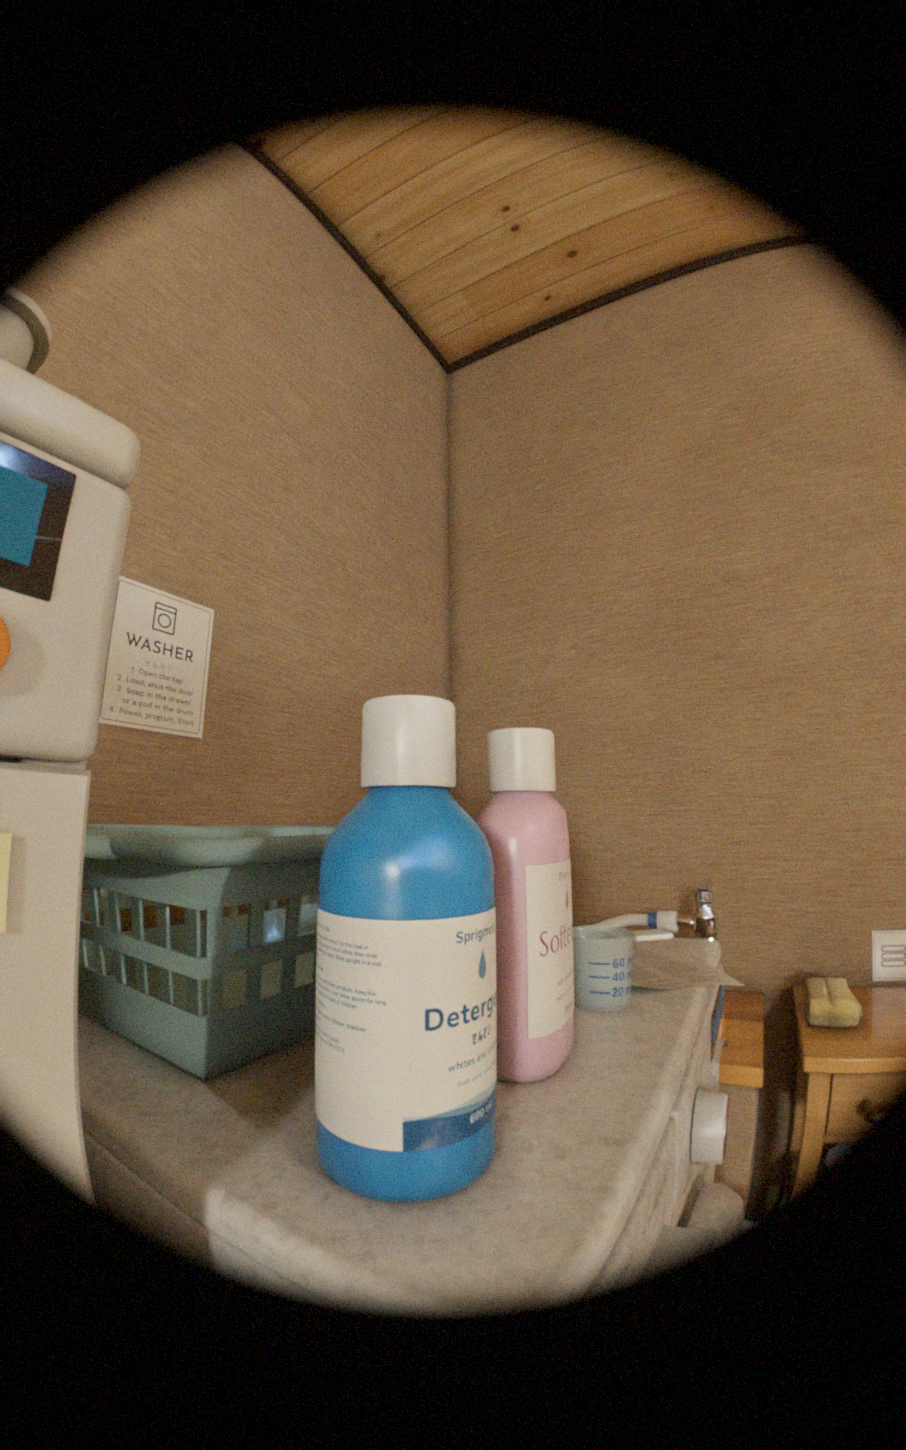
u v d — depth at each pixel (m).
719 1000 0.519
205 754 0.725
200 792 0.712
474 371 1.473
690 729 1.012
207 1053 0.270
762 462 1.010
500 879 0.299
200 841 0.259
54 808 0.139
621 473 1.177
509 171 0.960
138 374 0.674
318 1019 0.209
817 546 0.934
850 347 0.931
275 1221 0.163
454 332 1.407
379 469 1.166
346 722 0.985
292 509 0.920
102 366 0.627
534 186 0.993
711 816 0.965
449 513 1.431
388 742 0.229
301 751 0.880
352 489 1.074
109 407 0.636
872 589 0.872
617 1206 0.175
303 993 0.333
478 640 1.311
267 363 0.893
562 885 0.316
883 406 0.888
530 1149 0.215
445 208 1.055
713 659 1.010
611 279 1.222
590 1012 0.386
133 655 0.647
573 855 1.094
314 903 0.658
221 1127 0.225
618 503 1.170
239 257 0.846
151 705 0.662
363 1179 0.180
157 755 0.663
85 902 0.431
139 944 0.298
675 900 0.973
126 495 0.162
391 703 0.232
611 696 1.108
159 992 0.398
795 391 0.989
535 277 1.230
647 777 1.041
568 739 1.143
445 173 0.969
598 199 1.012
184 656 0.710
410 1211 0.174
